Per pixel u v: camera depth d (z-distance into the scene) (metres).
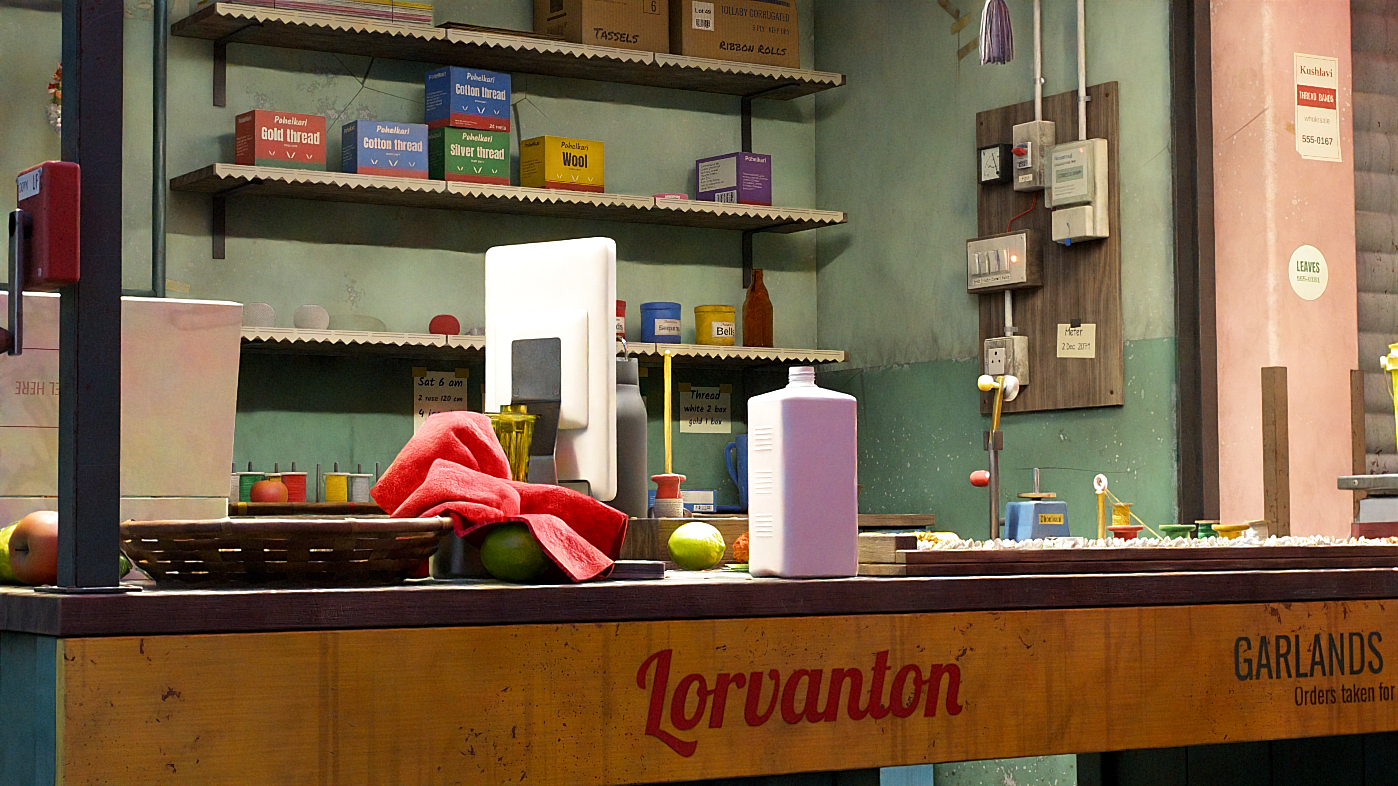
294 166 4.694
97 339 2.018
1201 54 4.469
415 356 4.990
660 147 5.328
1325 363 4.399
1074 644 2.520
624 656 2.236
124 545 2.212
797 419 2.391
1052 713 2.500
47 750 1.988
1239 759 3.247
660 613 2.258
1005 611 2.475
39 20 4.612
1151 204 4.608
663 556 2.887
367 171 4.778
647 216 5.169
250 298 4.807
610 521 2.323
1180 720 2.592
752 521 2.425
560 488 2.329
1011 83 4.965
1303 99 4.403
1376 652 2.753
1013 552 2.526
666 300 5.316
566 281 2.855
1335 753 3.104
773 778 2.343
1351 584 2.737
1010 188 4.941
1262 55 4.374
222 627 2.032
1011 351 4.863
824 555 2.399
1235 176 4.423
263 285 4.822
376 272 4.953
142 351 2.528
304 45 4.846
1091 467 4.731
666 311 5.126
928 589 2.423
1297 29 4.406
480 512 2.259
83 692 1.968
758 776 2.334
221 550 2.274
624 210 5.070
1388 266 4.736
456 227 5.055
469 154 4.893
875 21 5.365
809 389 2.418
